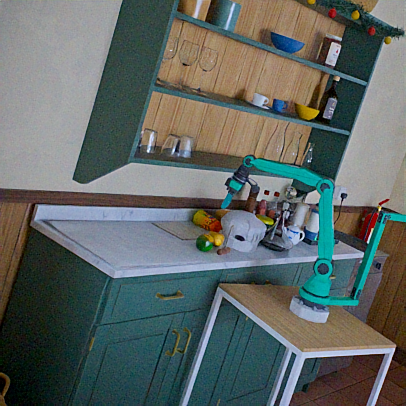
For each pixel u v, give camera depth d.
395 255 5.417
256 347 3.625
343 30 4.122
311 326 2.954
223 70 3.423
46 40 2.634
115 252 2.743
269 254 3.463
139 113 2.759
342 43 4.136
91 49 2.800
